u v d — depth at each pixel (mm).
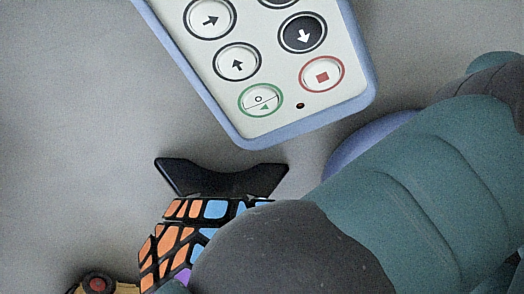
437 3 214
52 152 243
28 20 193
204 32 172
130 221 289
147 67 216
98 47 206
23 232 283
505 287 112
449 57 236
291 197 295
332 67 191
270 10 172
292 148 265
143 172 262
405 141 54
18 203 265
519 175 51
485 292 115
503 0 217
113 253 309
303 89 199
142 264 237
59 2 190
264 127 210
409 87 246
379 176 51
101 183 263
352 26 179
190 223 228
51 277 318
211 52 180
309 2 171
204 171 258
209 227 216
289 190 290
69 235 290
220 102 197
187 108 236
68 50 205
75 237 292
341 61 191
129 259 316
